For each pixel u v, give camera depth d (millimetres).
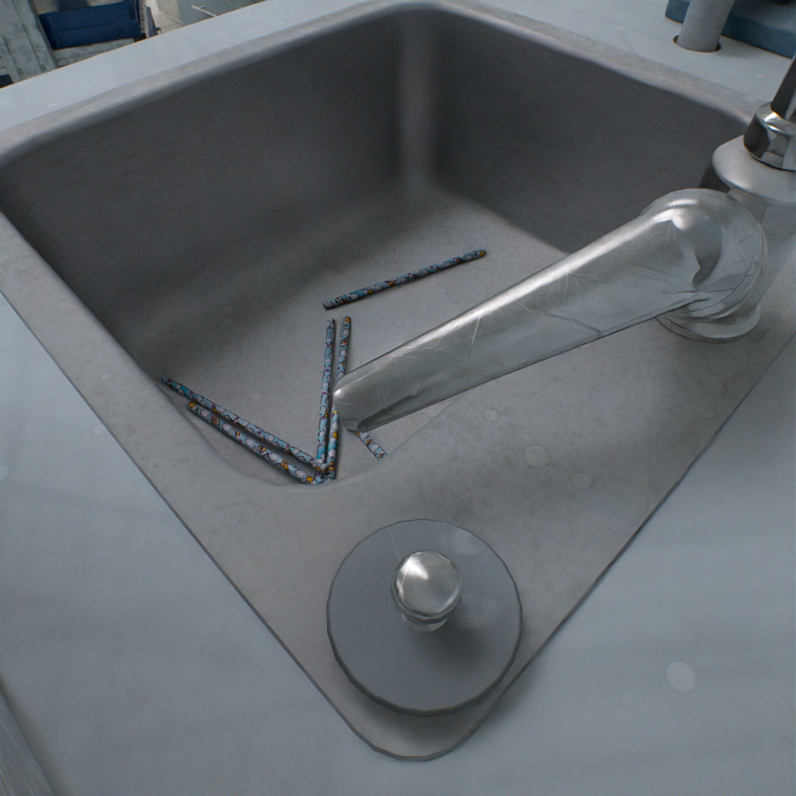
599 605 189
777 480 217
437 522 193
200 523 204
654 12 517
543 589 190
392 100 578
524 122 530
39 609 188
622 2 532
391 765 161
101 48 1054
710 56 457
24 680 174
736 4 479
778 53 461
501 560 185
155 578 195
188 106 436
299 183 554
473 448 224
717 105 407
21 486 216
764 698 171
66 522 207
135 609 188
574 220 549
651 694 172
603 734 166
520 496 212
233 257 545
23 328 268
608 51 455
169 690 173
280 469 437
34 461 223
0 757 133
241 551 198
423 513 207
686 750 163
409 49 550
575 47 461
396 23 528
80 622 185
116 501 212
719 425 230
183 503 209
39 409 239
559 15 508
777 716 168
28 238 388
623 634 183
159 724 167
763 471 220
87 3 1201
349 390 191
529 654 177
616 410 235
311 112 518
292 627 182
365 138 581
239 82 454
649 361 252
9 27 952
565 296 185
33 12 956
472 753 163
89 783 158
